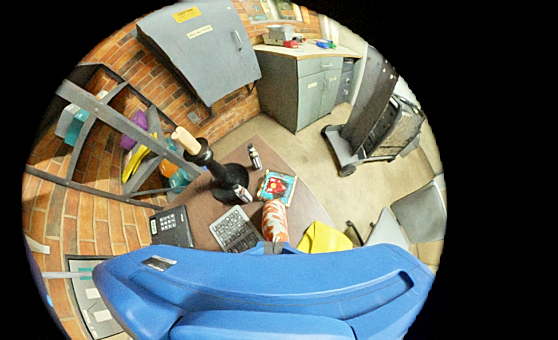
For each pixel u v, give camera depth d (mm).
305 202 393
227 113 1211
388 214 418
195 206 532
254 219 442
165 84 625
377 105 283
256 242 406
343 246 308
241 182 480
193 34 233
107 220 380
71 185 224
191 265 67
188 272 59
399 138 327
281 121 1197
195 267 65
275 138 1251
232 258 74
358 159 797
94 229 300
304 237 371
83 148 313
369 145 645
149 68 422
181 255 79
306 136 1135
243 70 616
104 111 171
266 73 696
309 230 353
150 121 591
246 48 429
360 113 494
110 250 331
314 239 339
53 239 106
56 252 104
